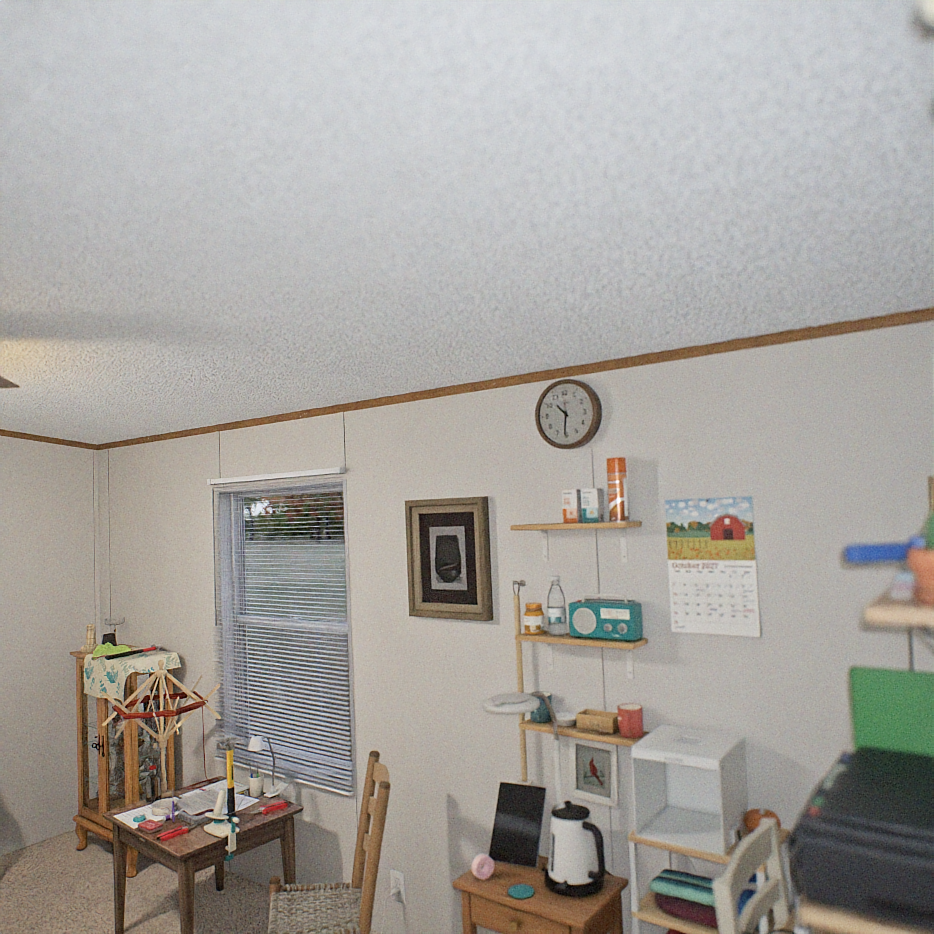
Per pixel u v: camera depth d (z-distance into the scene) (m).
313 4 1.016
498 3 1.005
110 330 2.425
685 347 2.449
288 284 2.003
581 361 2.642
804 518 2.229
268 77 1.165
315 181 1.478
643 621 2.521
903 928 1.093
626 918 2.531
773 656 2.271
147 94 1.213
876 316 2.119
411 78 1.159
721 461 2.379
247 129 1.306
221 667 3.871
